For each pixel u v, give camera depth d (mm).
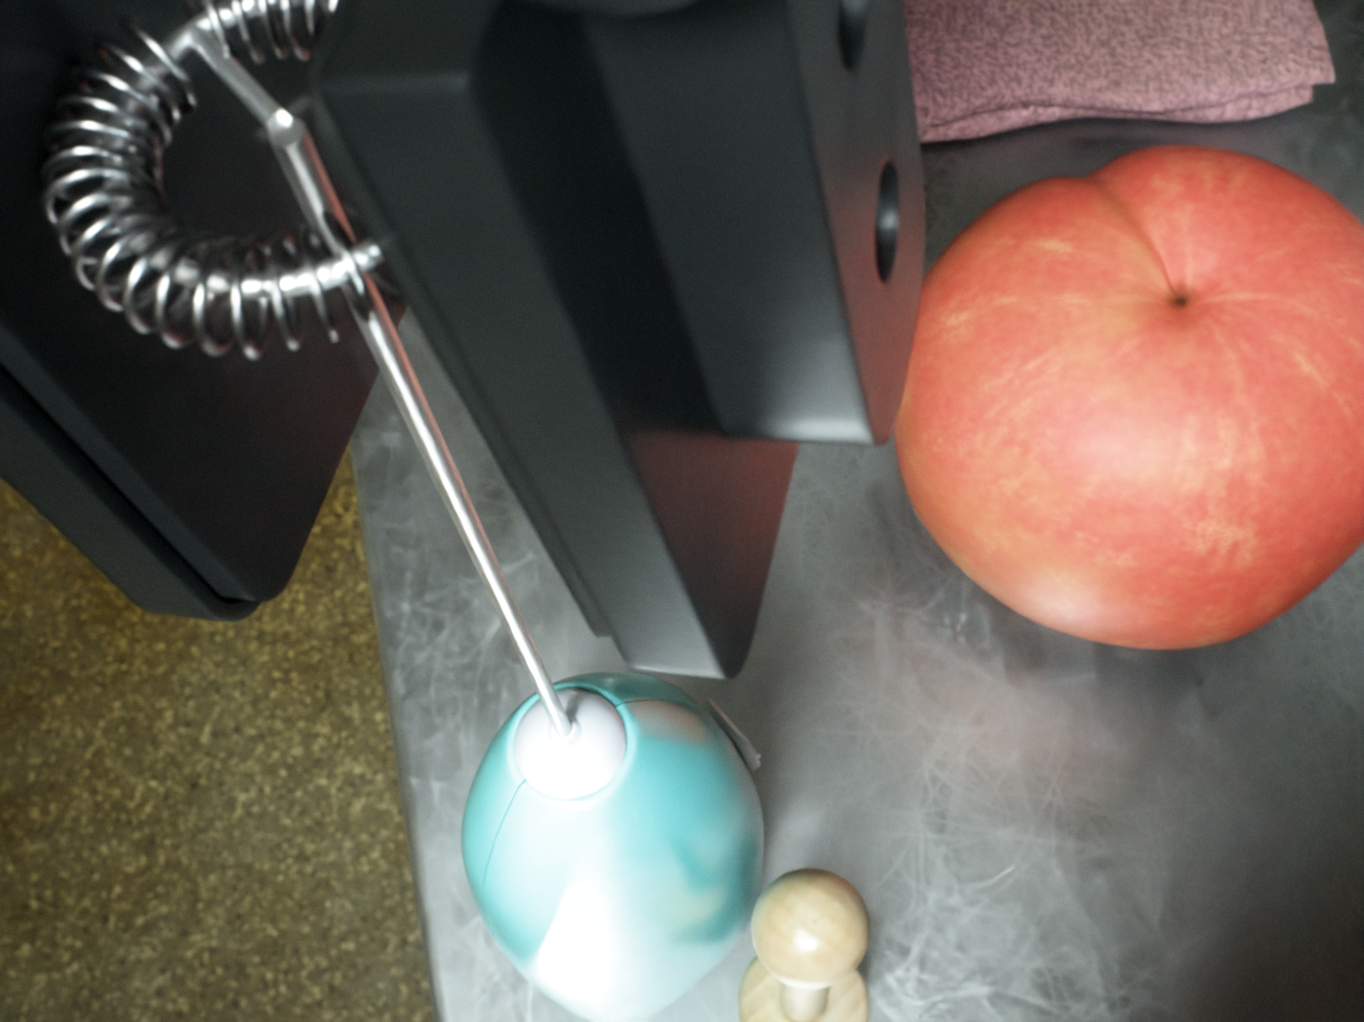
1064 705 267
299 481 83
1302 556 220
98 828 1259
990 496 224
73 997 1201
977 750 264
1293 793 257
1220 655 269
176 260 57
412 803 267
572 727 142
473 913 258
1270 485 211
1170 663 269
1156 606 225
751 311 59
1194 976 246
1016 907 252
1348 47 324
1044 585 231
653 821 152
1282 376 210
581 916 160
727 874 188
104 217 58
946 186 315
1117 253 219
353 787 1260
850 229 58
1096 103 308
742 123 51
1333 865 252
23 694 1315
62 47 63
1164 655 269
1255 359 210
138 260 57
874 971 250
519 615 114
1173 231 221
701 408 64
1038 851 256
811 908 146
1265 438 209
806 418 65
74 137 64
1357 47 324
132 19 62
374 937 1207
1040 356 216
